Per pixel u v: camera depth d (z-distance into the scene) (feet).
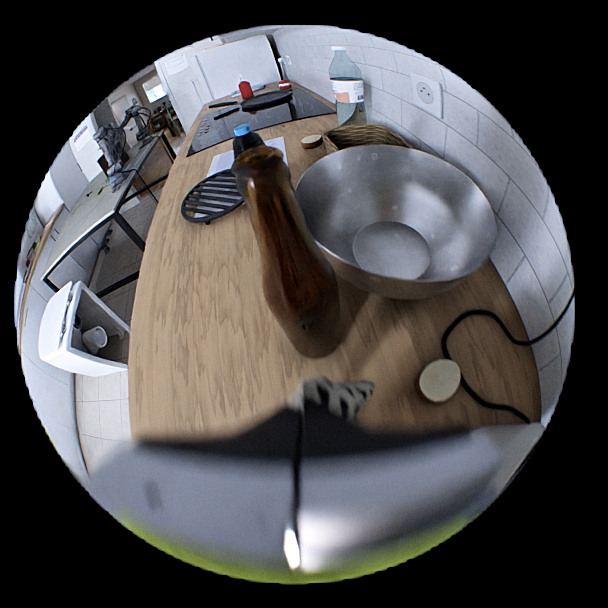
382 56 0.838
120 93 7.836
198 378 1.009
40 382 2.933
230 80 3.661
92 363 3.609
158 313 1.227
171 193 1.846
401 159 1.021
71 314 3.213
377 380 0.869
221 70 3.313
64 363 3.260
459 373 0.740
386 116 1.415
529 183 0.472
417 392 0.786
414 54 0.500
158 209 1.766
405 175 1.077
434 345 0.877
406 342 0.911
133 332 1.207
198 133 2.574
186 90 4.863
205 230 1.461
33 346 3.029
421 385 0.758
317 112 2.139
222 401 0.942
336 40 1.082
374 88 1.300
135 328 1.217
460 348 0.843
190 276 1.299
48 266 3.496
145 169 9.707
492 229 0.687
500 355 0.775
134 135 14.069
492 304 0.885
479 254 0.748
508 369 0.735
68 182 4.697
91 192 4.623
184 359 1.065
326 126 1.922
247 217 1.431
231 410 0.918
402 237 1.127
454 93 0.578
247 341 1.049
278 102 2.621
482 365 0.784
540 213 0.481
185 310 1.195
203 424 0.906
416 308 0.966
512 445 0.328
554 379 0.475
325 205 1.123
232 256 1.299
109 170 3.421
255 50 2.937
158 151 11.264
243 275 1.221
